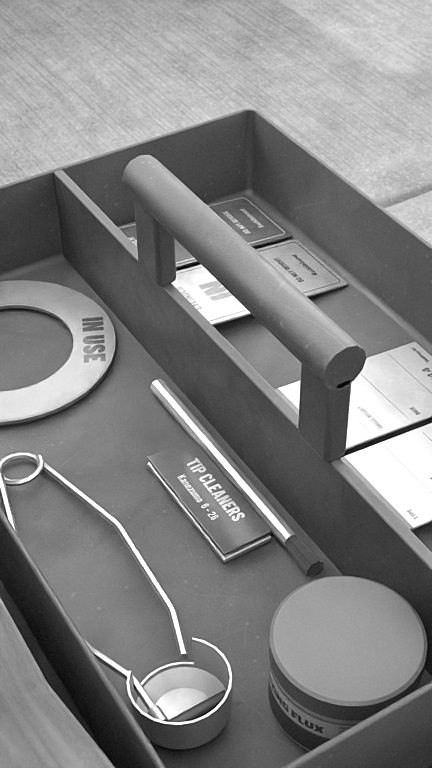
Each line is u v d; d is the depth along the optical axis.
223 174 0.771
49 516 0.579
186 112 1.217
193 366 0.616
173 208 0.555
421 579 0.484
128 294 0.662
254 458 0.590
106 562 0.557
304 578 0.549
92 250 0.688
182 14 1.389
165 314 0.624
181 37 1.344
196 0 1.417
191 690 0.501
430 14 1.381
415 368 0.650
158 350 0.653
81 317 0.685
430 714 0.445
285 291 0.502
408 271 0.663
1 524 0.498
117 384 0.650
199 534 0.569
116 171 0.723
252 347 0.672
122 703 0.429
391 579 0.507
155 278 0.610
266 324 0.506
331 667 0.461
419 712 0.439
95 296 0.709
